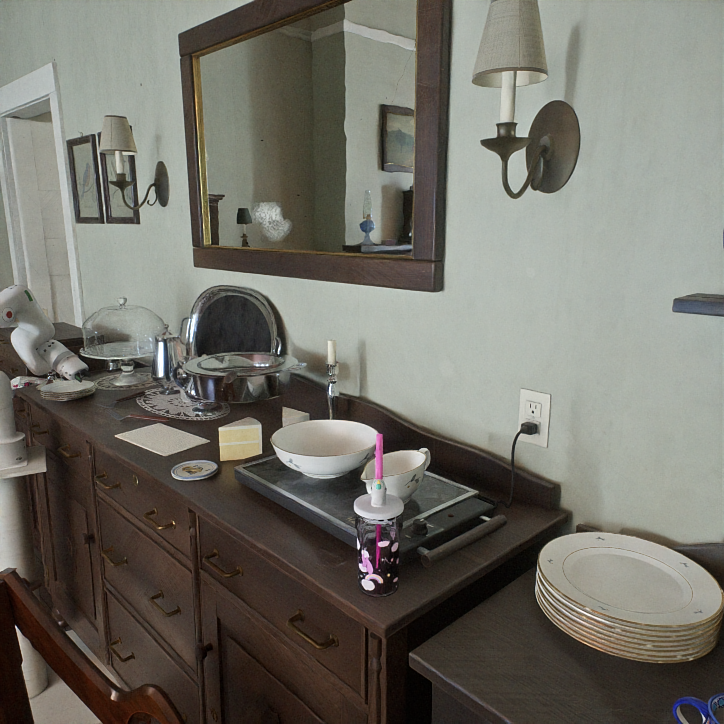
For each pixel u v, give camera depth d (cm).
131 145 215.9
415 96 135.6
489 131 126.4
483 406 137.8
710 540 107.2
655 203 105.3
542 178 116.1
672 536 111.8
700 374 104.2
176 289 235.7
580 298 117.4
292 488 125.3
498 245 128.8
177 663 153.0
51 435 202.2
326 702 107.2
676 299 95.7
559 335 121.7
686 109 100.0
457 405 143.2
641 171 106.2
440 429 148.2
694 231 101.7
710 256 100.5
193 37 194.4
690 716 81.9
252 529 117.0
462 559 106.7
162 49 215.8
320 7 153.0
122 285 271.4
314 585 100.4
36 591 196.7
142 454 154.9
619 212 109.8
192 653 145.6
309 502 119.1
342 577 101.3
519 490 129.1
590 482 121.7
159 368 203.0
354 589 98.0
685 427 107.2
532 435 129.1
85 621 204.3
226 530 119.6
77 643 224.5
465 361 139.6
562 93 114.3
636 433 113.5
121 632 180.0
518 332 128.4
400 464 124.4
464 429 142.8
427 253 138.6
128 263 263.4
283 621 113.7
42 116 379.7
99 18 246.8
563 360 121.9
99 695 108.9
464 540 106.3
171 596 149.9
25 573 192.0
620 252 110.7
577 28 110.7
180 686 153.6
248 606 121.9
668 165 103.1
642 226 107.4
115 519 170.5
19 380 240.5
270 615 116.9
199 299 219.2
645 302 108.9
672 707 83.2
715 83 96.7
